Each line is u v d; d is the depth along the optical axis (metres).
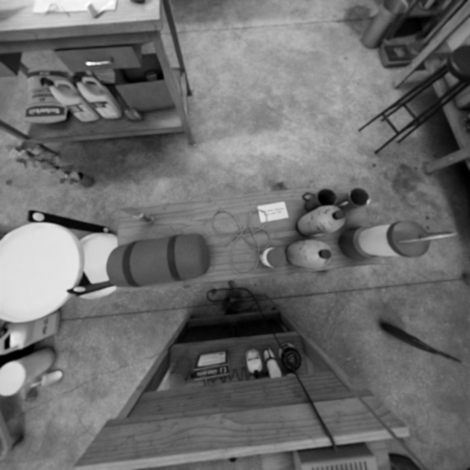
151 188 1.466
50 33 0.712
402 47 1.726
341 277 1.313
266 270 0.611
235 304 1.275
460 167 1.503
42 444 1.103
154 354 1.207
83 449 1.097
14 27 0.690
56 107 1.274
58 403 1.148
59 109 1.279
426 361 1.197
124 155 1.532
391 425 0.371
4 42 0.753
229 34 1.828
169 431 0.405
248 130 1.584
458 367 1.189
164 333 1.235
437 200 1.441
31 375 1.055
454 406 1.142
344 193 0.610
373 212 1.420
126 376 1.180
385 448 0.424
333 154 1.531
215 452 0.355
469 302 1.276
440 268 1.326
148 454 0.361
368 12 1.893
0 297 0.799
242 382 0.554
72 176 1.281
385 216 1.413
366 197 0.575
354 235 0.559
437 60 1.436
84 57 0.826
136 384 1.170
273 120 1.606
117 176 1.490
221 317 1.145
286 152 1.536
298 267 0.613
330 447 0.381
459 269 1.325
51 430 1.118
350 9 1.903
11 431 1.117
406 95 1.203
